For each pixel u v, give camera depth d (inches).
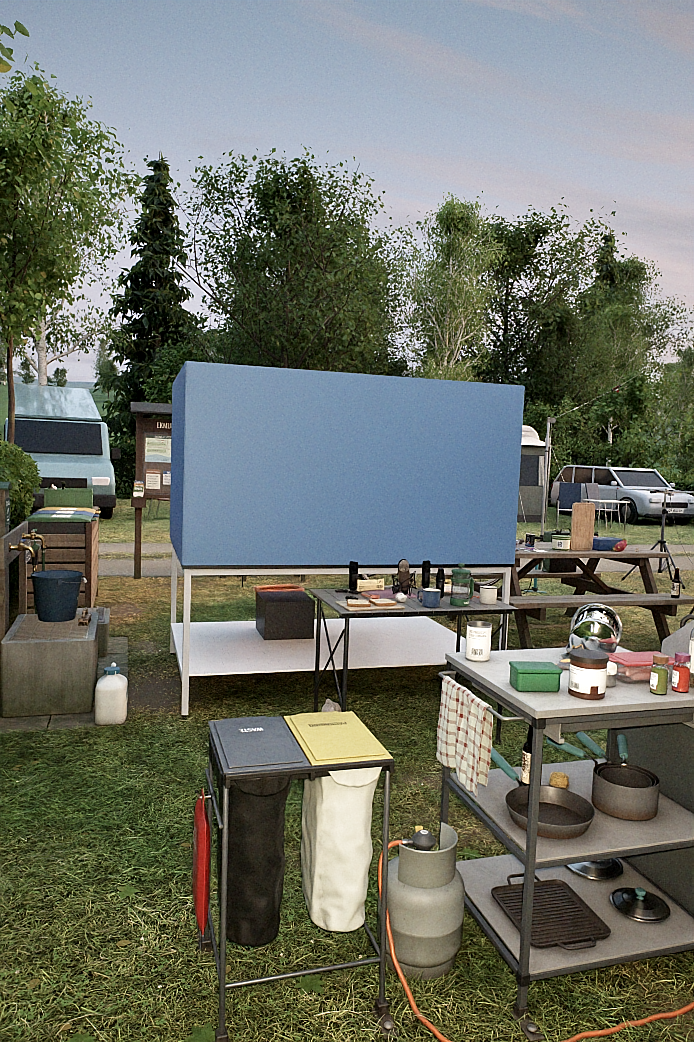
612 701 73.37
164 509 703.57
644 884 88.63
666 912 82.55
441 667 196.11
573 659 74.29
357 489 156.75
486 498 165.58
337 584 315.50
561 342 1394.00
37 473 283.51
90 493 258.48
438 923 76.49
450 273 1031.57
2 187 276.64
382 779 125.49
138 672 179.98
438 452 161.27
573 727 73.58
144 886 92.40
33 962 76.94
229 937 71.25
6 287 290.61
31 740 135.87
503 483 166.45
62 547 216.26
